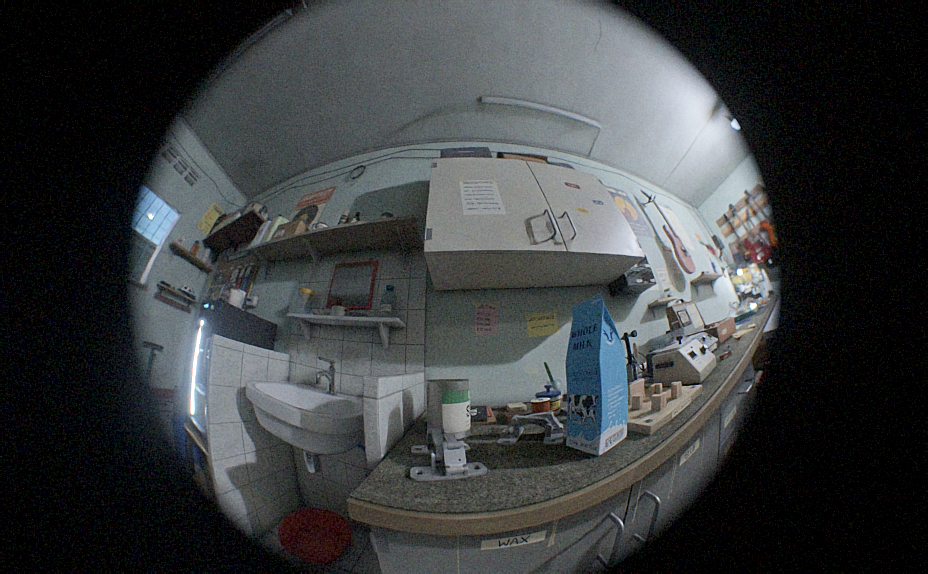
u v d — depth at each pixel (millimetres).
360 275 878
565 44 452
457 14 368
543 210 641
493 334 767
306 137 1148
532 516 84
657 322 720
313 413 314
